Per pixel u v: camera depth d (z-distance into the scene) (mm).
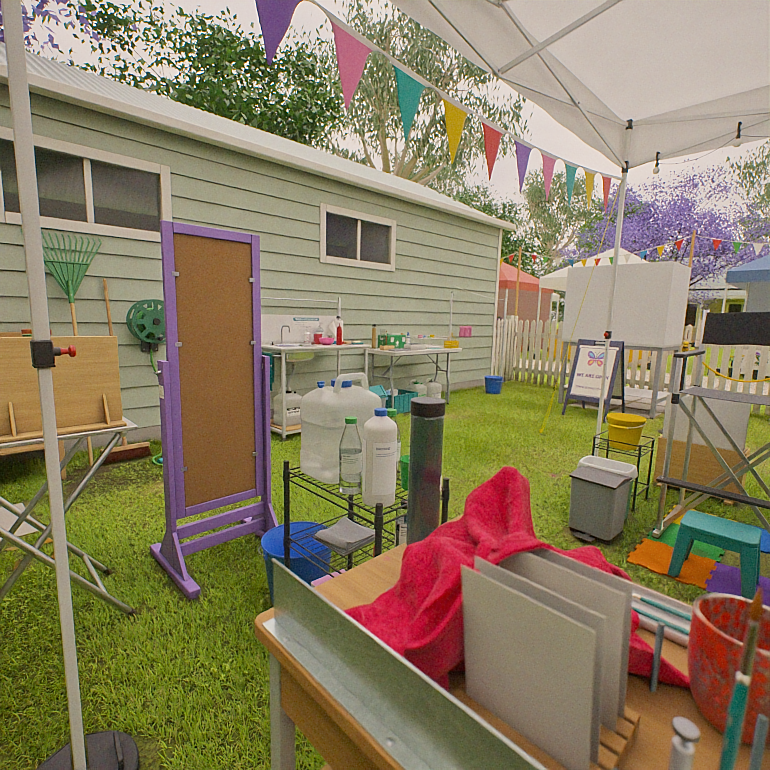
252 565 1913
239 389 1946
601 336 5337
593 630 307
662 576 1929
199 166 3575
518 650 336
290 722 530
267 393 2013
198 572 1841
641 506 2627
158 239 3420
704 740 379
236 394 1939
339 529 1474
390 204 5064
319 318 4428
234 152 3759
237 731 1166
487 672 366
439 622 455
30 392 1343
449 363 5792
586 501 2218
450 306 5684
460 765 326
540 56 1939
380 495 1174
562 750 328
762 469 3369
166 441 1733
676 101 2554
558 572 361
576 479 2244
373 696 393
